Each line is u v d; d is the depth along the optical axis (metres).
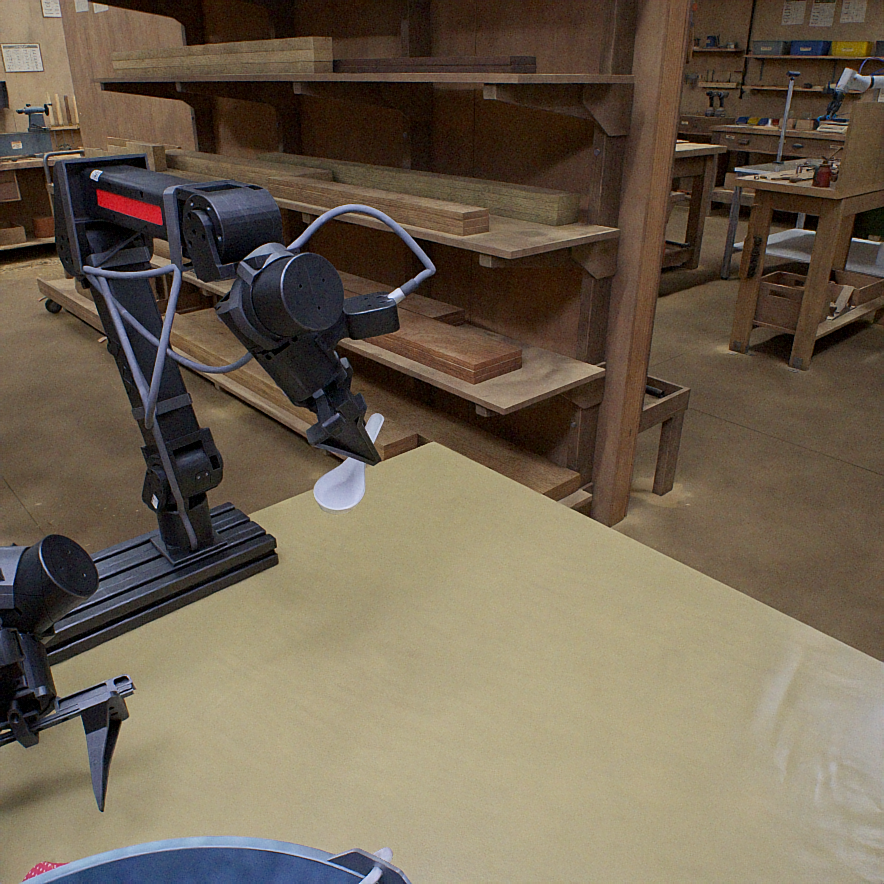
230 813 0.629
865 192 3.403
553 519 1.049
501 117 2.195
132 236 0.779
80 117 4.730
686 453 2.847
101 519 2.423
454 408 2.766
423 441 2.487
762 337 4.096
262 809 0.633
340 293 0.615
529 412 2.479
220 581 0.899
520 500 1.095
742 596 0.894
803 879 0.573
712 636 0.830
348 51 2.611
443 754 0.687
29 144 5.659
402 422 2.578
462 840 0.608
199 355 3.263
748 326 3.783
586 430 2.244
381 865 0.325
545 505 1.083
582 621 0.855
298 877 0.345
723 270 5.202
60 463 2.769
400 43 2.410
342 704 0.742
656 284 2.088
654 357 3.799
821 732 0.705
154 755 0.683
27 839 0.602
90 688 0.606
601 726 0.716
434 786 0.656
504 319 2.437
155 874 0.345
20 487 2.608
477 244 1.735
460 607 0.878
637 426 2.280
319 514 1.060
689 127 7.720
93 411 3.195
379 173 2.393
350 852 0.331
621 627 0.845
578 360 2.138
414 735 0.707
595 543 0.996
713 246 6.240
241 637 0.829
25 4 5.614
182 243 0.656
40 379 3.531
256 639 0.827
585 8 1.882
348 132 2.746
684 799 0.641
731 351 3.878
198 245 0.618
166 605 0.858
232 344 3.252
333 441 0.701
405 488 1.126
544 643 0.822
